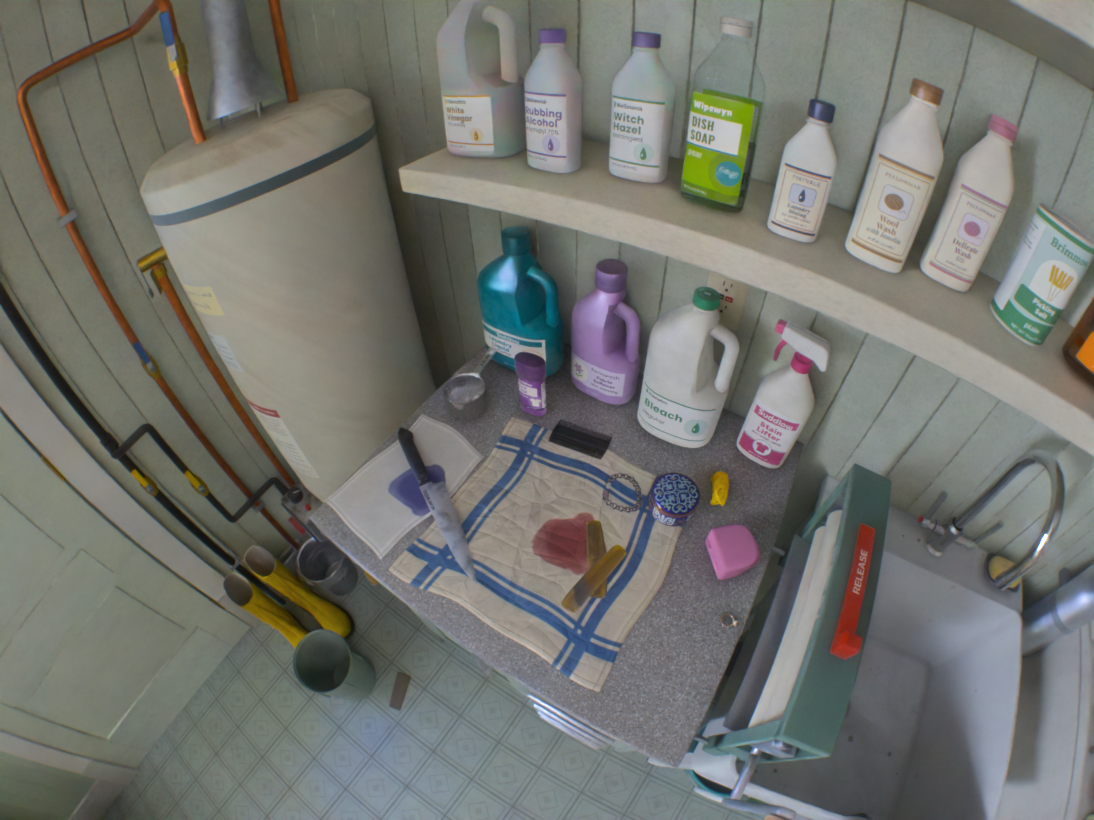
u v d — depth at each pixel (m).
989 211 0.319
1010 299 0.340
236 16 0.445
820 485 0.864
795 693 0.381
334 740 1.147
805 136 0.364
